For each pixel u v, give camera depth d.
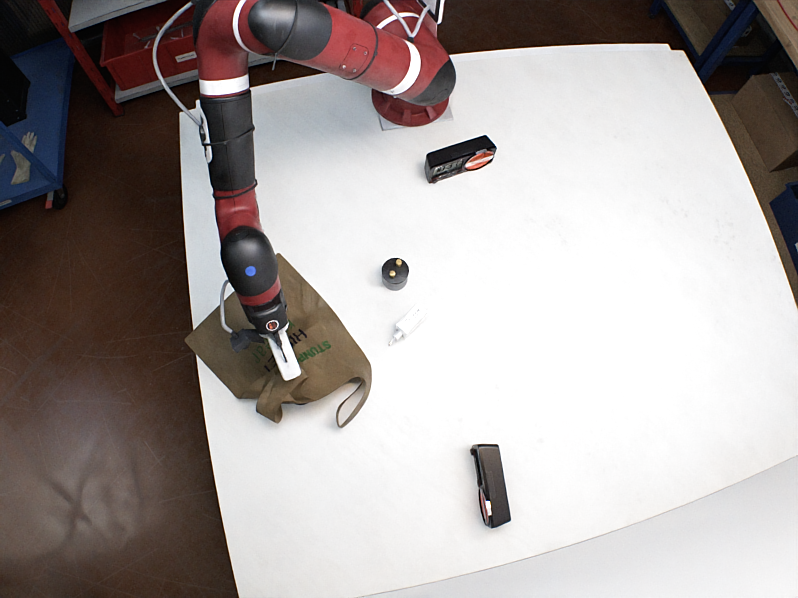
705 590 0.594
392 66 0.867
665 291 1.274
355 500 1.129
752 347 1.238
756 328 1.252
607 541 1.041
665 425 1.182
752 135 2.072
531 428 1.178
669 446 1.168
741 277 1.291
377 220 1.307
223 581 1.722
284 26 0.695
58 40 2.139
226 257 0.900
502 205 1.326
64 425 1.853
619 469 1.153
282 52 0.731
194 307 1.239
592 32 2.426
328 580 1.079
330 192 1.326
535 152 1.372
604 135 1.395
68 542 1.727
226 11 0.713
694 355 1.230
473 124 1.390
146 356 1.939
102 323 1.969
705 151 1.397
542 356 1.223
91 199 2.117
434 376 1.207
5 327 1.952
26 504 1.757
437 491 1.138
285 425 1.170
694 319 1.255
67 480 1.795
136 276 2.025
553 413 1.188
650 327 1.247
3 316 1.965
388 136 1.374
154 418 1.876
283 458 1.150
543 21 2.432
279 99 1.403
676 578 0.682
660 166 1.375
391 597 1.021
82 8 1.672
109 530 1.752
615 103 1.429
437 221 1.310
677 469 1.153
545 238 1.304
